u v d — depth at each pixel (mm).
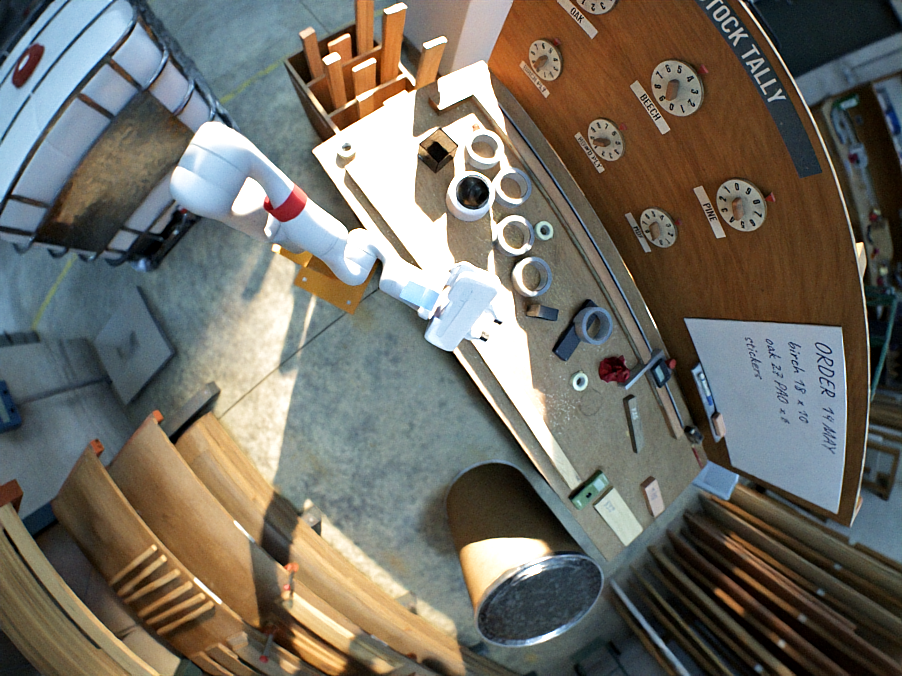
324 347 1712
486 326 936
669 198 678
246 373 1635
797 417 600
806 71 1561
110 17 381
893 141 989
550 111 823
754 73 308
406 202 871
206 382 1587
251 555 1146
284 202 395
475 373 940
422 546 1895
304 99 1194
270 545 1378
